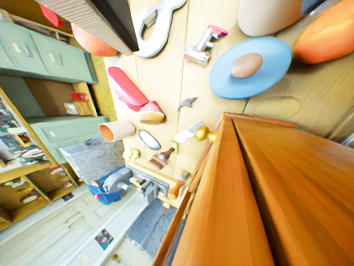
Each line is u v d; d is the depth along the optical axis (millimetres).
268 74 103
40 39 945
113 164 1025
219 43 151
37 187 1429
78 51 1185
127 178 423
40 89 1337
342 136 126
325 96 124
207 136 75
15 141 1109
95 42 194
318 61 103
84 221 1446
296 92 134
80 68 1241
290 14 94
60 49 1065
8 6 952
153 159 329
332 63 113
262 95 152
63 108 1577
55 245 1202
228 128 83
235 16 132
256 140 59
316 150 55
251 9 96
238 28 135
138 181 446
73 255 1121
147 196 314
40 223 1403
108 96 1496
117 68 247
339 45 86
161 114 223
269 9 90
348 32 79
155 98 248
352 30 77
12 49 845
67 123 1280
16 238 1246
